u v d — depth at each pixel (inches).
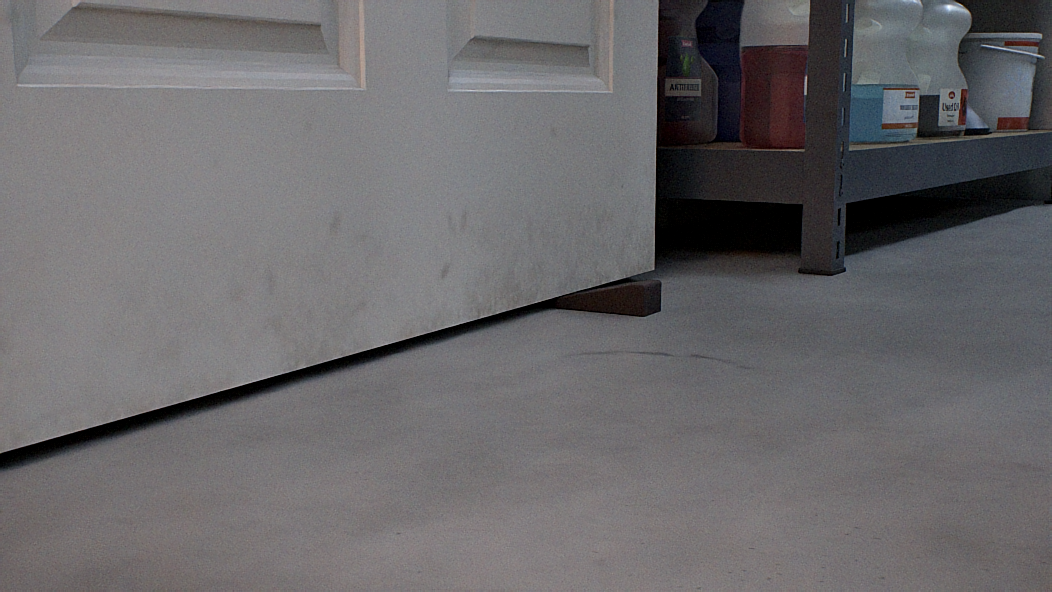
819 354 37.85
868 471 25.91
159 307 29.24
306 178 33.40
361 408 31.33
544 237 44.94
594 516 23.14
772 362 36.71
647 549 21.43
